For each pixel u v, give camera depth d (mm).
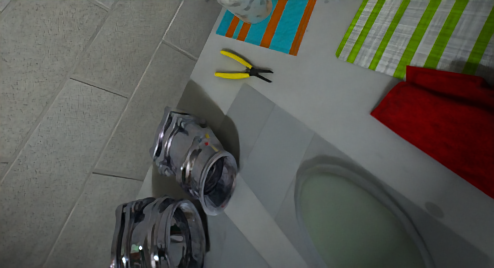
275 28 507
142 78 657
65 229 566
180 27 725
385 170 296
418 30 342
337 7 437
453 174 266
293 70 430
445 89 294
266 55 487
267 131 408
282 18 508
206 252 390
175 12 715
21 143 508
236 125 455
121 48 616
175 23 714
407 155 291
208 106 529
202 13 775
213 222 403
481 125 259
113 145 618
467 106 267
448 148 268
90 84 578
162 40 692
